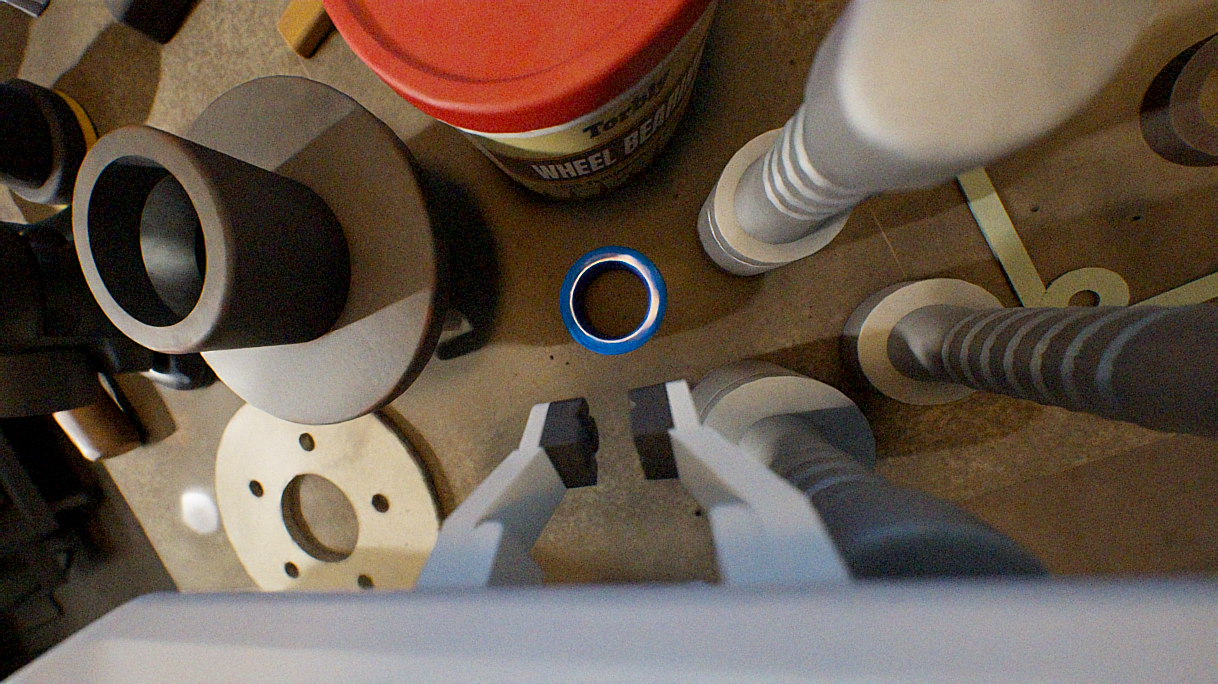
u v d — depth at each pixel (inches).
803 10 4.87
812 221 3.41
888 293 4.82
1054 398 3.07
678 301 5.86
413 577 7.85
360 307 4.73
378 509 7.86
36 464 67.47
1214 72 4.08
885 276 5.13
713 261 5.32
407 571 7.87
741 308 5.65
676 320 5.91
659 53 2.77
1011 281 4.76
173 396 9.11
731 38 5.12
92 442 8.71
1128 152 4.35
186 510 9.67
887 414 5.40
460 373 7.03
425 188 4.44
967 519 2.04
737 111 5.24
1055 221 4.61
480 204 6.39
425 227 4.33
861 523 2.22
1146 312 2.62
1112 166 4.40
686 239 5.68
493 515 2.32
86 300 6.59
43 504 56.63
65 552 69.97
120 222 3.89
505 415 6.94
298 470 8.16
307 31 6.32
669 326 5.95
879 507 2.25
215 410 8.83
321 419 5.20
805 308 5.44
